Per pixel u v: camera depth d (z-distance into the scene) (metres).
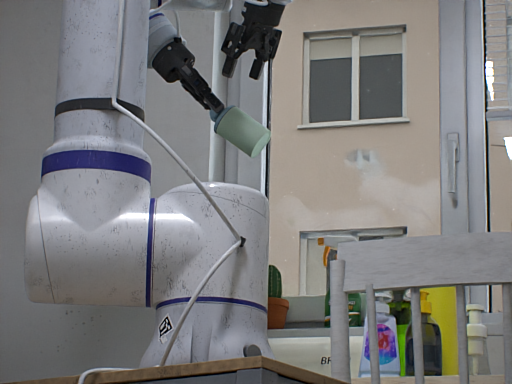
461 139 3.492
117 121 2.155
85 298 2.122
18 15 3.783
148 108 3.611
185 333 2.057
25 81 3.720
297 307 3.470
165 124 3.587
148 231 2.096
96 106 2.150
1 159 3.671
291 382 1.923
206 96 2.885
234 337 2.055
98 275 2.093
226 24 3.742
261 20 2.819
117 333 3.457
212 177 3.548
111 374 2.002
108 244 2.088
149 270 2.092
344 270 2.276
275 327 3.393
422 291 2.665
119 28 2.162
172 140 3.570
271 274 3.431
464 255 2.215
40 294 2.115
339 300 2.265
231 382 1.891
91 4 2.193
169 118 3.589
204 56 3.615
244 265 2.100
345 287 2.269
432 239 2.237
